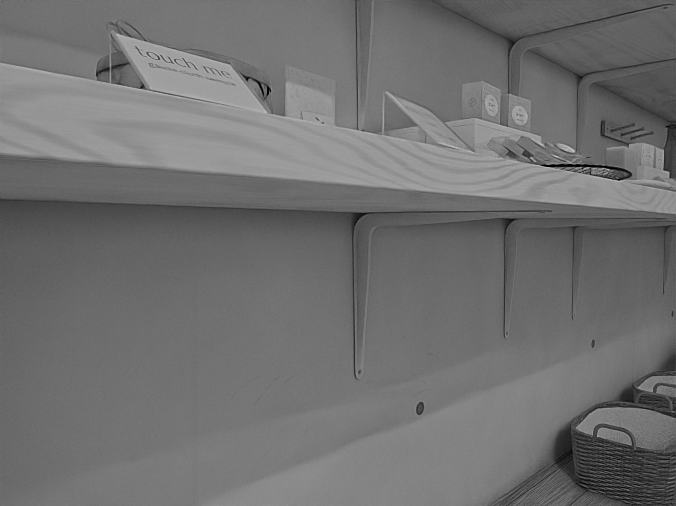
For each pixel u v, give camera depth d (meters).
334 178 0.311
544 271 1.466
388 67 0.987
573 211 0.753
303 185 0.331
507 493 1.362
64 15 0.601
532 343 1.433
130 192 0.421
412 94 1.038
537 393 1.466
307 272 0.869
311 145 0.298
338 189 0.363
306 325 0.872
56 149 0.208
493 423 1.305
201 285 0.736
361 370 0.962
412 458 1.084
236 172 0.265
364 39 0.926
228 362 0.771
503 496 1.347
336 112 0.900
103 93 0.219
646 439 1.583
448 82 1.120
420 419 1.097
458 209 0.726
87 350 0.633
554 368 1.536
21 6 0.571
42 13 0.586
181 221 0.711
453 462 1.189
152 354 0.690
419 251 1.073
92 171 0.257
